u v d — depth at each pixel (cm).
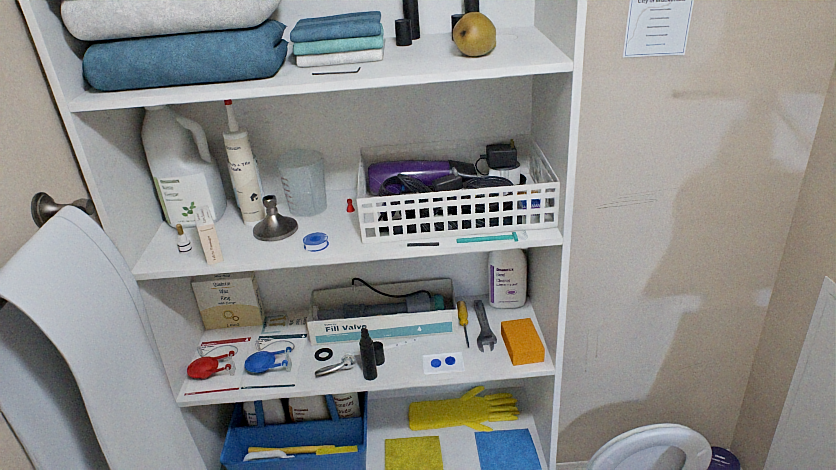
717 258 165.7
